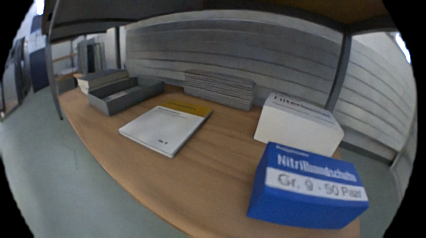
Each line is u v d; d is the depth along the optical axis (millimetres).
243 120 521
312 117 322
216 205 224
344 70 396
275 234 167
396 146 307
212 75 604
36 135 470
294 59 594
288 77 650
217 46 755
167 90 763
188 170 294
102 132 369
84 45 899
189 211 209
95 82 632
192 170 295
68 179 349
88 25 478
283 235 163
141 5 393
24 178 184
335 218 130
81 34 626
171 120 449
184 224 186
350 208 111
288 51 591
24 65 894
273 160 215
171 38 861
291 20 508
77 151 496
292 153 232
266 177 183
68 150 481
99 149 304
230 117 533
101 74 720
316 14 362
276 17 537
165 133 383
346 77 476
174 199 227
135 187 234
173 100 601
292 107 370
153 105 574
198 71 657
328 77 535
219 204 226
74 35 575
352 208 109
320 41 482
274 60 648
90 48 1019
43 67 1339
